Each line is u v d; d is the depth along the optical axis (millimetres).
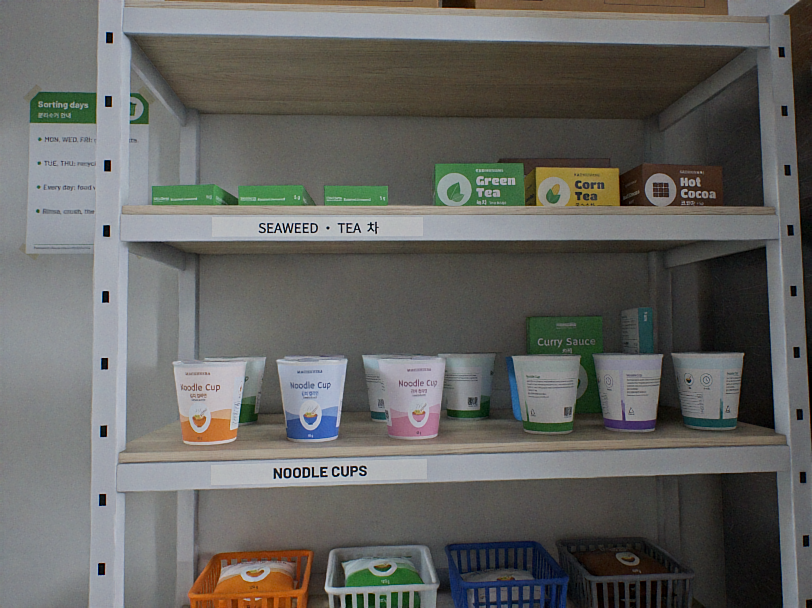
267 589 948
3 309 1111
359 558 1131
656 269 1167
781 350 818
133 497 1109
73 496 1101
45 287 1119
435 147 1187
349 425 953
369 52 909
